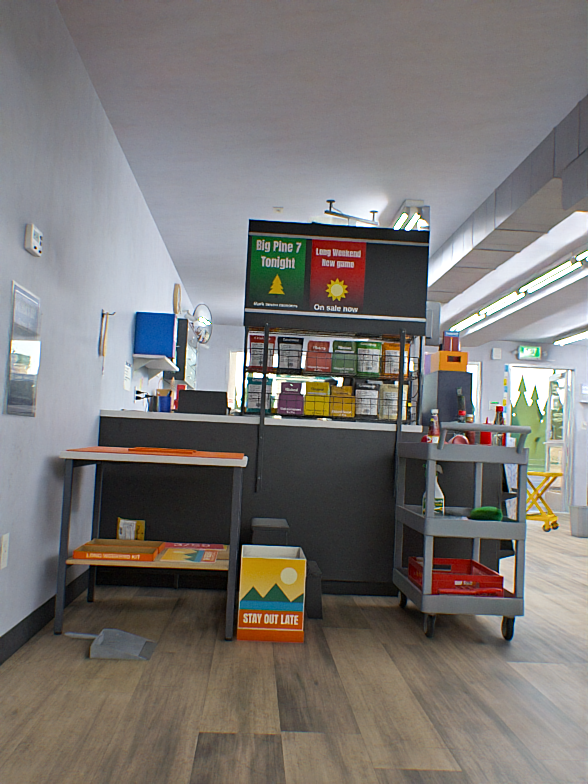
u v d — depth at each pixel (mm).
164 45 3231
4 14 2400
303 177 4746
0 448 2574
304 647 3112
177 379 6922
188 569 4165
